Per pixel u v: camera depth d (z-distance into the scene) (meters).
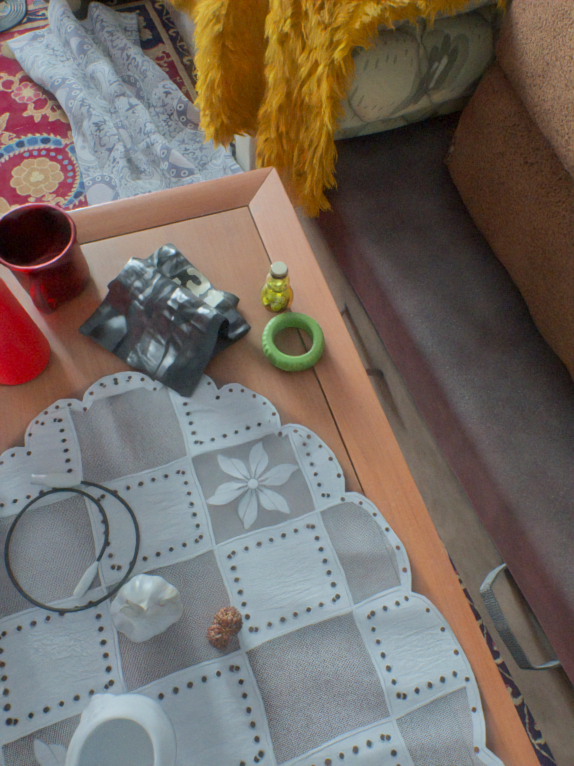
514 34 0.647
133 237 0.657
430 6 0.645
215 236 0.664
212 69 0.929
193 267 0.629
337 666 0.478
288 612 0.490
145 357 0.581
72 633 0.475
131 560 0.503
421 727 0.459
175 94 1.376
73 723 0.450
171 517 0.519
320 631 0.489
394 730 0.457
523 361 0.761
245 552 0.510
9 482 0.526
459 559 0.928
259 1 0.804
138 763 0.426
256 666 0.474
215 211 0.680
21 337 0.515
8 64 1.485
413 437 0.932
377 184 0.881
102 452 0.543
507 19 0.662
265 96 0.906
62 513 0.517
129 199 0.680
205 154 1.355
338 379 0.593
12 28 1.547
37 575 0.496
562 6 0.569
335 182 0.835
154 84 1.381
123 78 1.436
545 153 0.645
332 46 0.672
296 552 0.513
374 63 0.738
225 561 0.506
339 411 0.577
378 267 0.829
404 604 0.497
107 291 0.624
